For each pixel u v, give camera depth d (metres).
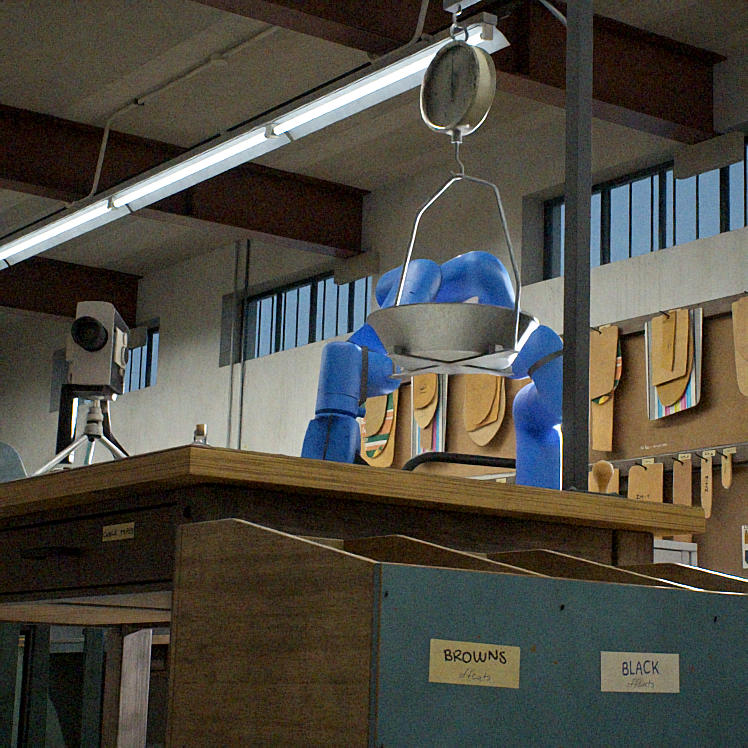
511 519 2.381
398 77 5.691
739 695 1.894
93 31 6.532
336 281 8.484
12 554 2.550
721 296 6.433
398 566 1.655
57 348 11.112
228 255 9.479
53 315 9.917
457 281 3.393
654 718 1.817
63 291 10.030
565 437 2.469
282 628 1.767
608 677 1.788
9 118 7.444
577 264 2.502
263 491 2.158
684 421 6.491
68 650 8.956
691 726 1.846
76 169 7.595
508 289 3.436
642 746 1.802
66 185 7.556
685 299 6.582
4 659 5.018
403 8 5.789
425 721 1.648
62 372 11.173
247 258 9.274
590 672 1.775
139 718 3.644
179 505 2.140
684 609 1.864
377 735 1.615
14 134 7.447
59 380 11.153
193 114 7.409
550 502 2.344
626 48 6.374
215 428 9.338
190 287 9.782
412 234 2.864
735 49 6.504
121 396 10.291
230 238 9.365
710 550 6.297
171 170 6.900
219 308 9.481
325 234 8.317
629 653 1.809
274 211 8.165
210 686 1.866
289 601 1.763
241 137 6.470
